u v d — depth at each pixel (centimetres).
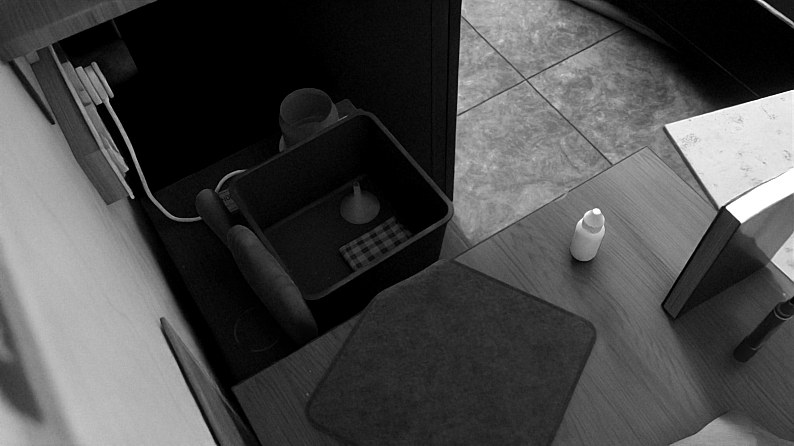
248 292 104.7
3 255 19.5
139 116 201.6
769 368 79.0
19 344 16.9
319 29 113.5
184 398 55.3
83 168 74.2
